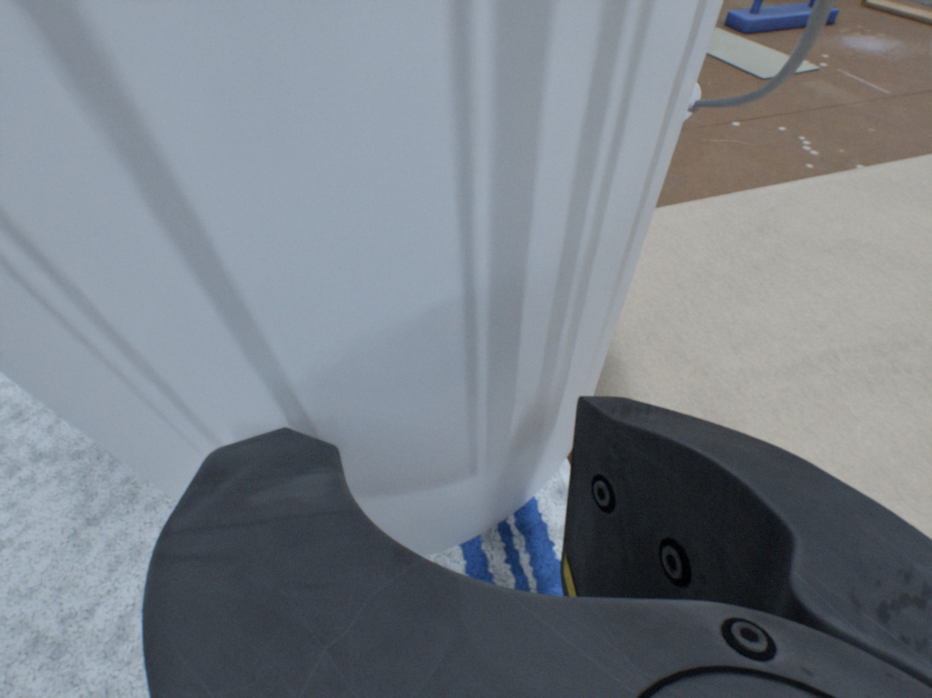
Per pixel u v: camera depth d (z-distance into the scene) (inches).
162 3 2.07
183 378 3.99
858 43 26.95
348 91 2.54
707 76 24.47
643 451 3.60
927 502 8.99
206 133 2.50
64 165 2.52
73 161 2.51
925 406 10.43
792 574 2.01
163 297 3.27
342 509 2.40
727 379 11.16
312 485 2.69
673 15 3.49
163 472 5.85
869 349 11.59
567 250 4.43
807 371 11.22
